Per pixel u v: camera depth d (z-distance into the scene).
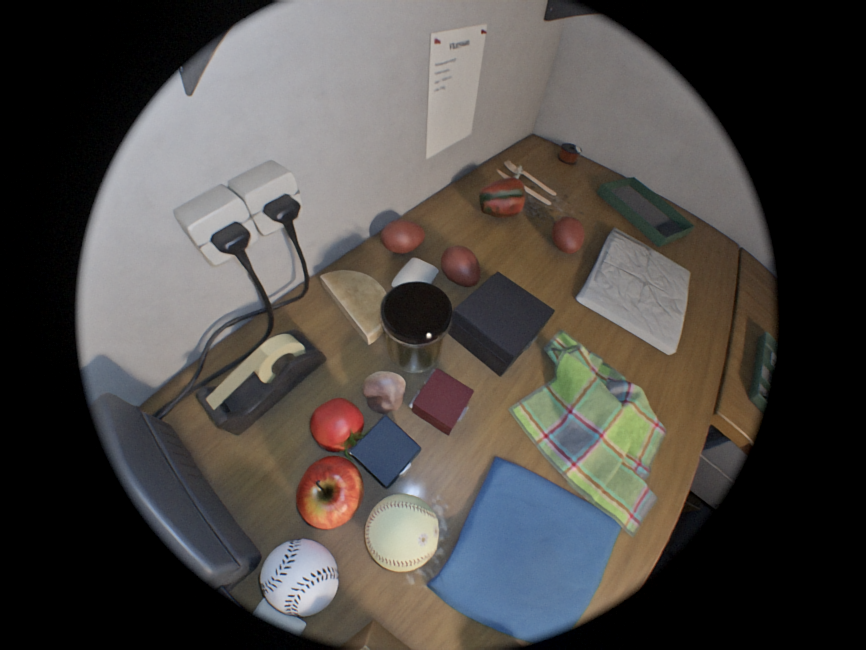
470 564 0.295
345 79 0.344
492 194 0.575
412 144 0.513
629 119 0.676
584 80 0.684
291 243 0.441
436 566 0.300
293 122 0.330
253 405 0.353
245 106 0.278
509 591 0.284
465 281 0.482
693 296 0.541
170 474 0.253
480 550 0.303
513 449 0.375
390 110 0.429
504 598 0.280
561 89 0.735
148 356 0.350
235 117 0.278
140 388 0.362
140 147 0.222
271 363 0.361
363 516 0.324
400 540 0.256
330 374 0.416
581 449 0.357
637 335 0.479
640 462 0.364
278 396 0.379
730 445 0.455
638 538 0.317
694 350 0.472
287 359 0.367
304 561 0.245
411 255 0.550
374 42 0.337
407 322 0.340
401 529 0.261
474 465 0.362
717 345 0.481
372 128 0.426
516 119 0.743
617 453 0.355
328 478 0.288
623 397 0.405
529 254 0.570
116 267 0.264
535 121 0.838
